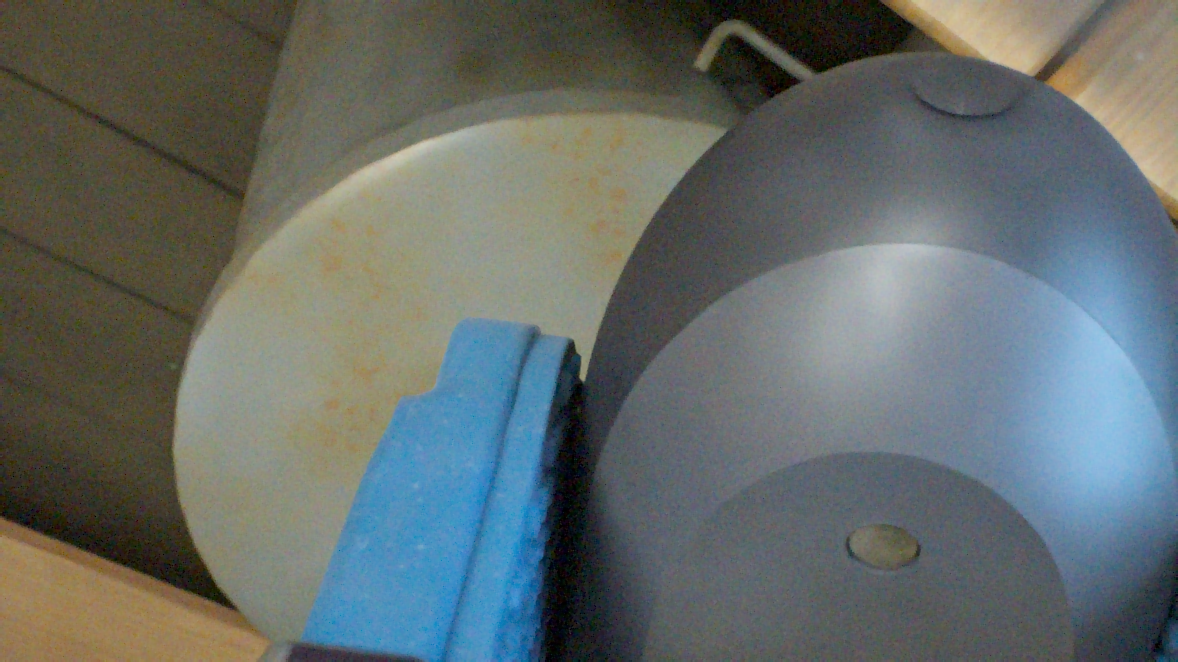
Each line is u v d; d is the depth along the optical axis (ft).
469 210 2.162
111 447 4.452
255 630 3.995
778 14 3.904
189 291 4.174
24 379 4.276
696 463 0.364
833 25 3.942
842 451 0.341
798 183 0.351
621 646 0.416
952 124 0.345
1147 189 0.365
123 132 3.875
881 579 0.366
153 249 4.083
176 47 3.759
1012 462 0.337
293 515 2.436
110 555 4.692
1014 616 0.365
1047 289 0.334
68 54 3.737
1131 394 0.344
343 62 2.726
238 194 4.017
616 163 2.155
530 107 2.150
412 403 0.391
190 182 3.980
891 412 0.336
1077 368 0.336
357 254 2.185
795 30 3.937
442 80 2.387
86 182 3.944
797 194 0.350
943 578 0.361
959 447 0.335
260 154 2.952
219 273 4.152
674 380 0.367
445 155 2.132
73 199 3.968
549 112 2.131
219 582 2.565
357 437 2.338
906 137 0.344
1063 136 0.350
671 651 0.403
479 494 0.361
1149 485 0.355
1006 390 0.333
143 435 4.441
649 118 2.151
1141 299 0.346
